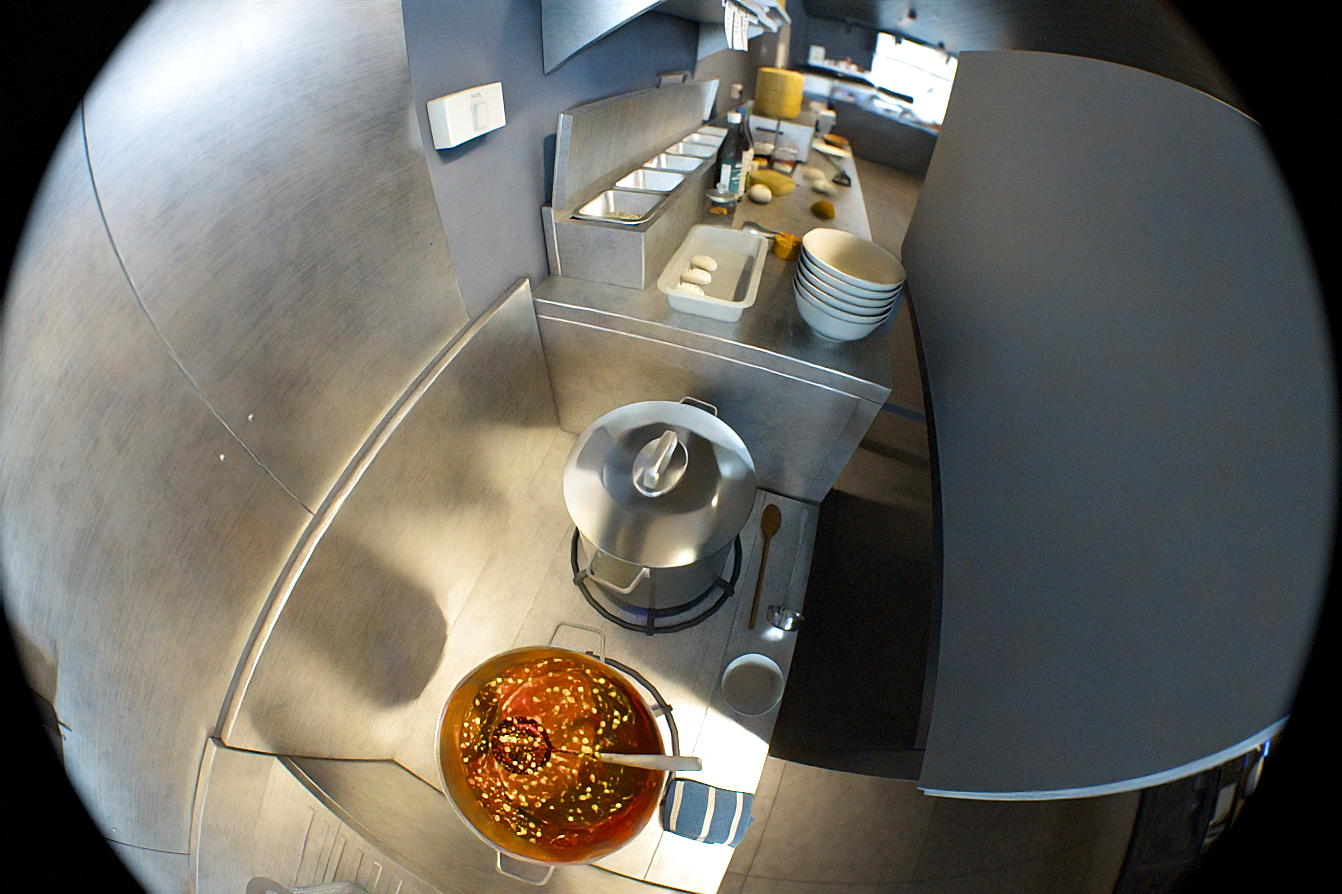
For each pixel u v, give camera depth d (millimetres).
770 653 768
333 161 278
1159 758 70
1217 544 91
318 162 261
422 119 361
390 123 320
